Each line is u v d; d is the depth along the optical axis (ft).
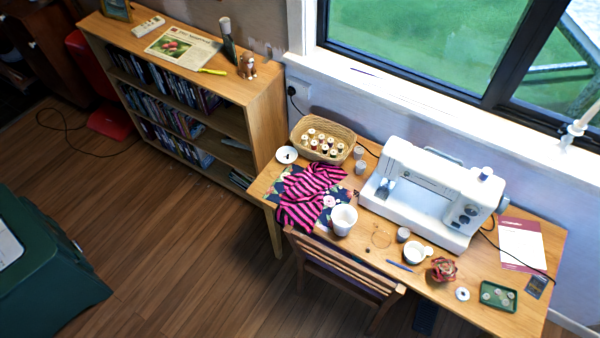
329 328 6.192
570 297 5.544
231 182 7.471
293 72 5.319
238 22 5.197
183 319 6.307
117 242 7.107
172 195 7.667
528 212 4.774
